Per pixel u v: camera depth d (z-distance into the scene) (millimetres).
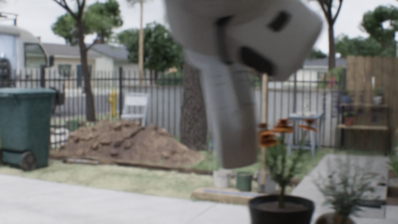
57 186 4891
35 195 4479
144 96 8598
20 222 3611
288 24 361
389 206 4198
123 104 9407
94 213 3962
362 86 7491
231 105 373
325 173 5750
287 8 367
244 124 374
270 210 725
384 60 7335
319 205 4291
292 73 356
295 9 368
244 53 359
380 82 7382
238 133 373
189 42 377
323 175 5632
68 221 3707
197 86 7411
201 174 6087
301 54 356
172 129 9040
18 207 4032
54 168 5919
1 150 5824
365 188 585
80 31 11727
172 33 388
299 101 8122
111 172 5766
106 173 5708
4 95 5448
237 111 370
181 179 5377
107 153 6845
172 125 9035
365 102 7495
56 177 5233
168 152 6538
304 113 6884
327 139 7979
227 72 387
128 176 5425
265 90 4526
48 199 4354
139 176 5479
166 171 6252
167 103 9047
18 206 4064
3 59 12450
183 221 3807
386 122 7382
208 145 8052
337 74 8404
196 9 340
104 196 4547
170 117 9041
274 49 351
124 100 9109
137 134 6889
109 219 3808
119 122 7196
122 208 4146
